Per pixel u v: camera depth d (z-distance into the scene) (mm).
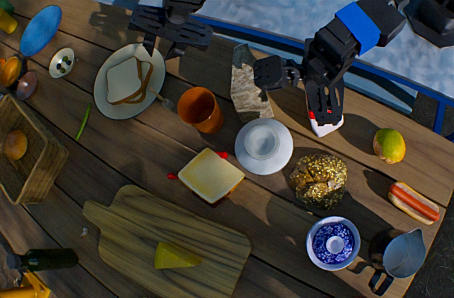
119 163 739
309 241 538
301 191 605
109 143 761
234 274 595
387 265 538
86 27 895
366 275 546
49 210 763
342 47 363
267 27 796
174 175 689
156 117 744
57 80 869
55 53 906
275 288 585
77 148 784
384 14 347
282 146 554
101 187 737
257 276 600
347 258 516
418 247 468
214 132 693
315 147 636
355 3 360
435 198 544
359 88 950
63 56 876
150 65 760
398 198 550
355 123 627
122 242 669
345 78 964
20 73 889
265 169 561
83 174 760
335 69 392
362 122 623
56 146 728
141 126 749
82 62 857
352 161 610
